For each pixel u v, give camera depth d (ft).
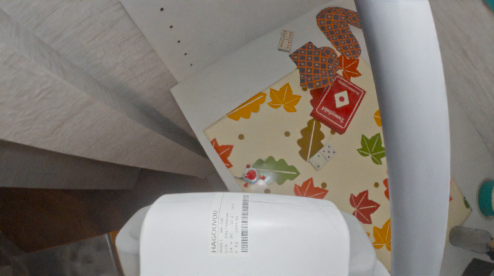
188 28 0.912
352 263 0.397
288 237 0.177
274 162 1.119
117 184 3.395
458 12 0.885
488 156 1.101
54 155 2.029
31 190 3.976
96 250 1.409
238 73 1.238
